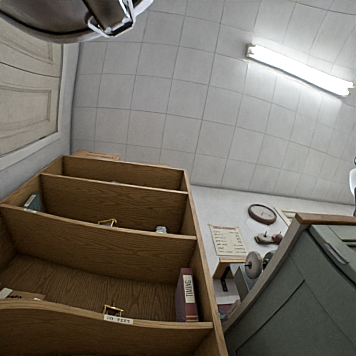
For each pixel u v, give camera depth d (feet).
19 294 1.604
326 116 5.289
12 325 1.148
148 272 2.506
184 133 5.419
